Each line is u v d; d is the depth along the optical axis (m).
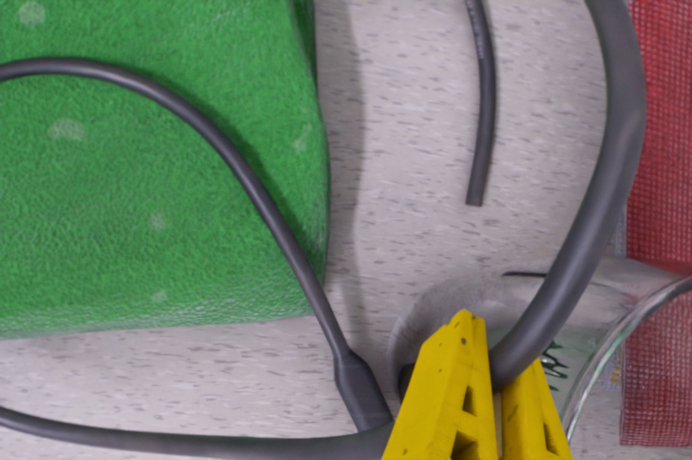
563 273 0.104
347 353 0.255
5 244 0.208
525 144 0.270
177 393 0.258
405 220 0.265
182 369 0.256
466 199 0.266
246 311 0.243
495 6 0.253
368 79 0.248
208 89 0.222
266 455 0.168
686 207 0.264
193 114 0.216
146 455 0.260
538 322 0.107
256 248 0.231
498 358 0.112
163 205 0.223
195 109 0.217
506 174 0.271
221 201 0.226
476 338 0.113
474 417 0.104
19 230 0.211
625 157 0.099
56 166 0.218
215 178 0.227
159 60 0.219
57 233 0.213
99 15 0.210
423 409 0.105
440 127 0.260
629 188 0.101
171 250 0.222
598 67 0.270
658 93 0.249
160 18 0.215
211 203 0.226
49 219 0.214
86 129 0.219
